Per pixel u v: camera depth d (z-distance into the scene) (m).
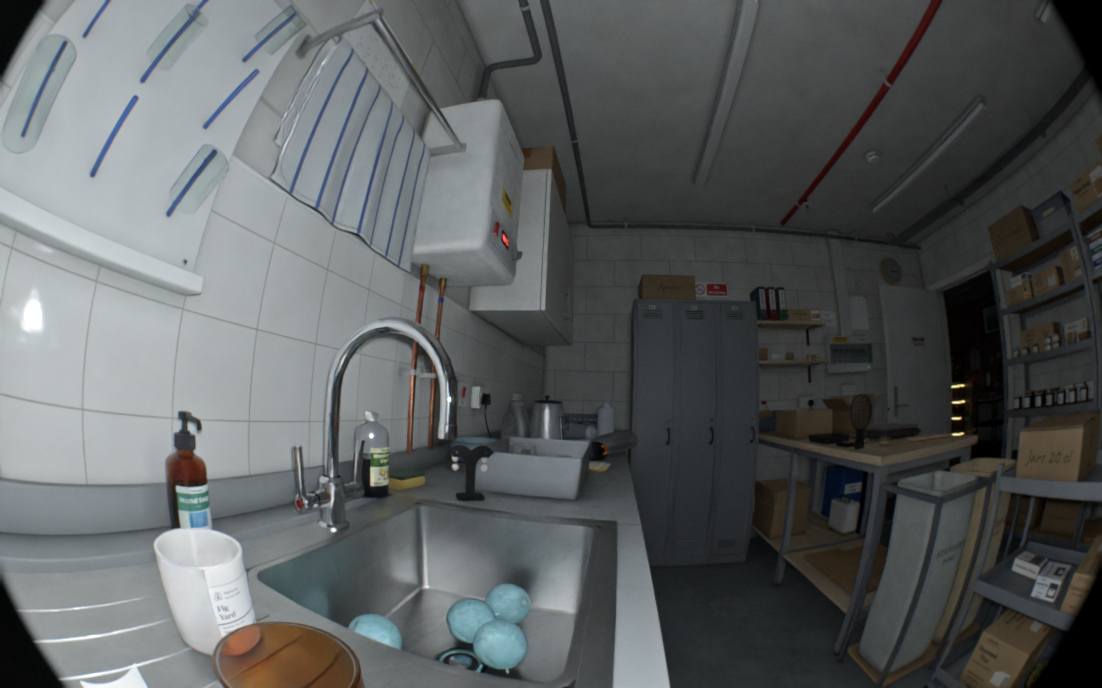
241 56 0.337
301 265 0.588
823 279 2.645
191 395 0.355
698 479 2.163
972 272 1.668
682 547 2.088
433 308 1.135
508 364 1.966
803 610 1.227
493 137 0.928
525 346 2.326
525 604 0.525
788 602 1.348
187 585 0.126
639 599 0.340
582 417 2.362
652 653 0.235
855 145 1.570
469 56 1.270
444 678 0.191
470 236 0.868
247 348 0.468
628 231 3.026
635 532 0.571
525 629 0.509
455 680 0.191
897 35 0.739
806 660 0.839
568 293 1.892
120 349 0.240
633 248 2.991
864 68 1.020
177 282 0.295
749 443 2.143
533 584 0.596
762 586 1.597
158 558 0.123
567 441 1.150
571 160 2.238
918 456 0.885
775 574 1.606
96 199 0.174
